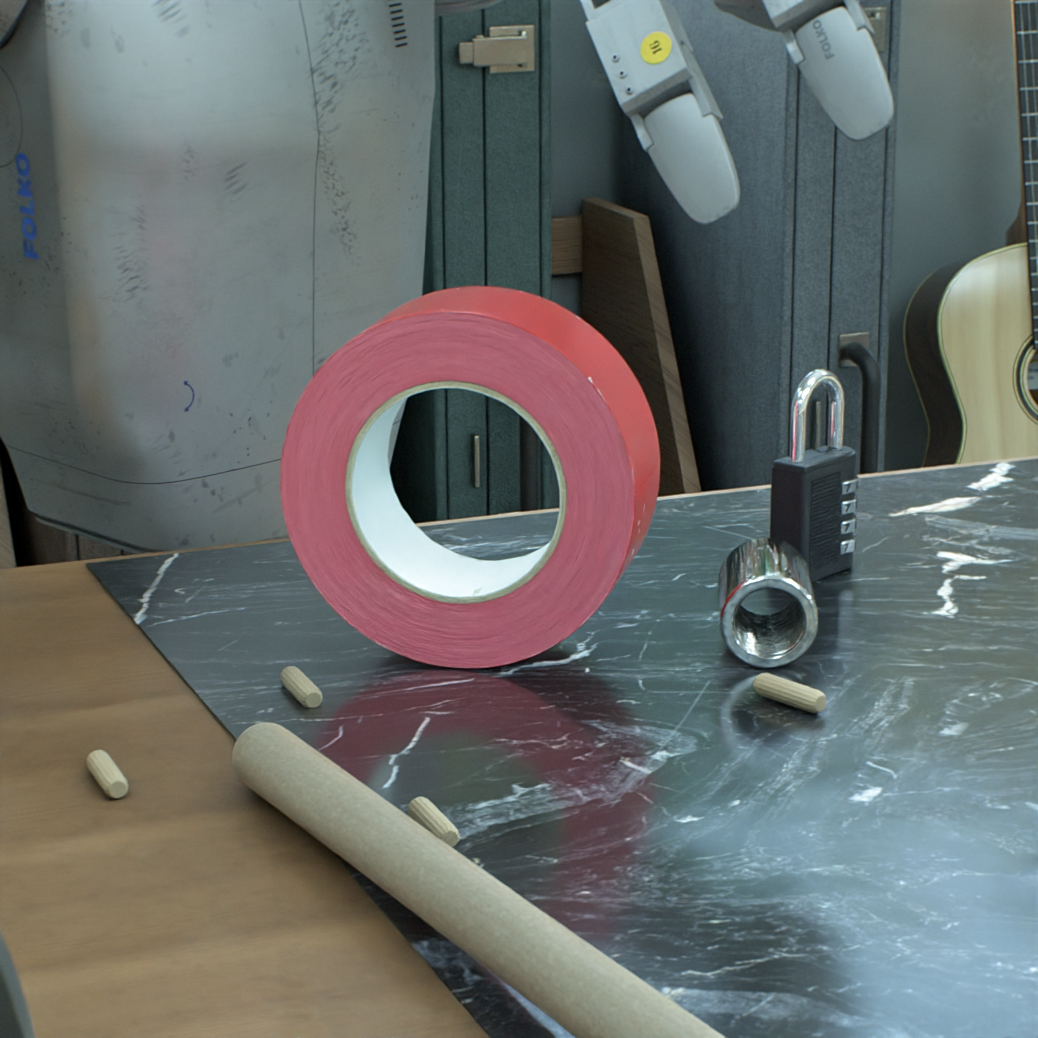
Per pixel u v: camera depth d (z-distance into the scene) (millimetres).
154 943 788
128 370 1147
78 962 776
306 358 1192
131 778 913
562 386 966
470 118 2490
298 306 1180
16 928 799
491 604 999
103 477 1183
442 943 781
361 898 816
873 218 2656
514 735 943
